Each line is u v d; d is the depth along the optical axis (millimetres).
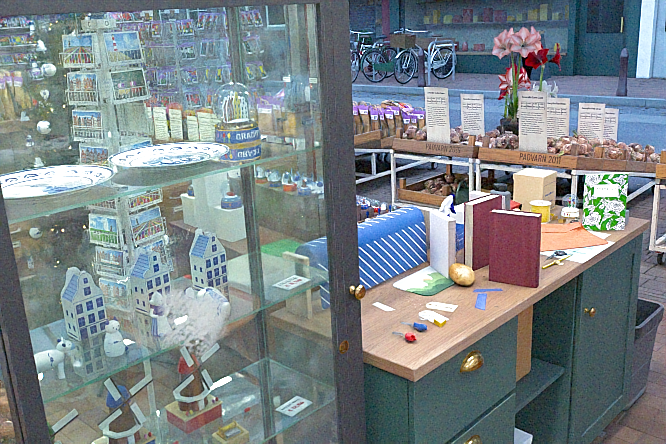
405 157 5668
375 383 1778
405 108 7311
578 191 6488
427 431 1768
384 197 6621
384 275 2151
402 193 5864
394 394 1740
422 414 1737
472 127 5797
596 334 2515
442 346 1755
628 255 2594
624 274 2619
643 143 8427
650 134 8944
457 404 1855
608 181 2508
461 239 2435
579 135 5395
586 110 5648
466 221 2209
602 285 2478
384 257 2139
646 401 3091
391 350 1747
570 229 2551
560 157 4819
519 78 6051
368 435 1847
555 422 2524
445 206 2316
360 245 2057
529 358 2394
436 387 1764
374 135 6759
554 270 2208
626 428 2905
